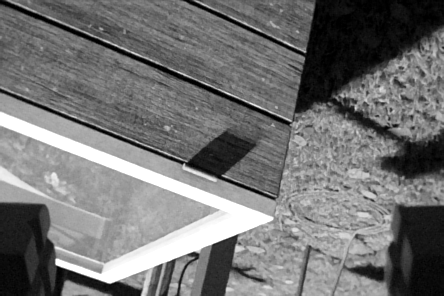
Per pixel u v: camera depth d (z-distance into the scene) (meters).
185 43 1.312
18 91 1.157
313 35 2.141
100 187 1.396
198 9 1.342
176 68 1.291
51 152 1.286
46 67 1.188
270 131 1.339
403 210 0.127
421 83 2.174
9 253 0.117
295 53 1.409
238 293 5.130
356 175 2.905
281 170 1.327
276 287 4.736
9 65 1.162
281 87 1.374
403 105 2.358
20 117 1.148
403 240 0.127
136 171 1.227
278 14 1.417
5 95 1.146
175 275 4.997
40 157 1.322
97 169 1.311
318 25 2.090
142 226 1.563
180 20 1.320
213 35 1.341
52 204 1.569
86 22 1.240
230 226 1.378
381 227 3.378
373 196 3.055
